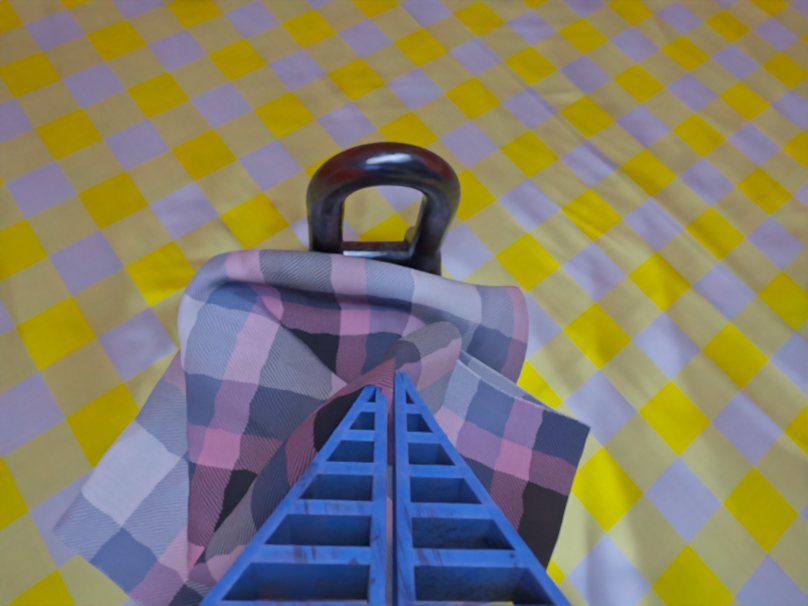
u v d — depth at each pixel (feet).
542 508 0.654
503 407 0.726
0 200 0.803
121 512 0.628
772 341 0.837
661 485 0.723
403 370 0.494
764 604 0.673
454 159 0.926
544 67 1.046
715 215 0.932
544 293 0.831
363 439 0.389
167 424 0.667
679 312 0.842
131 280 0.770
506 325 0.717
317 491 0.367
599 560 0.675
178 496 0.646
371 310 0.748
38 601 0.597
